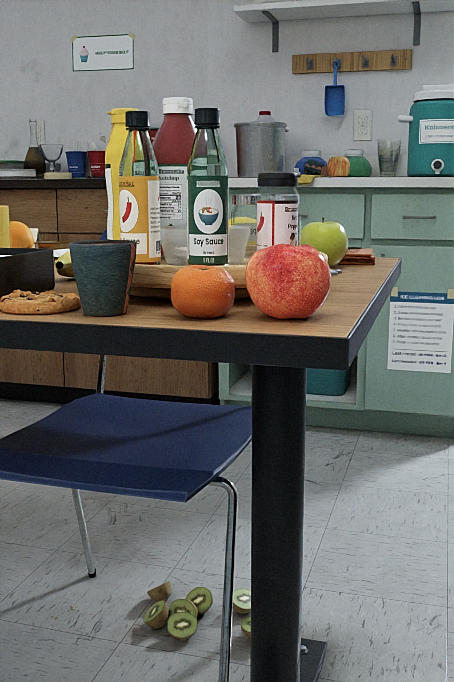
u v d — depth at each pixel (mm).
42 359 2962
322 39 2836
